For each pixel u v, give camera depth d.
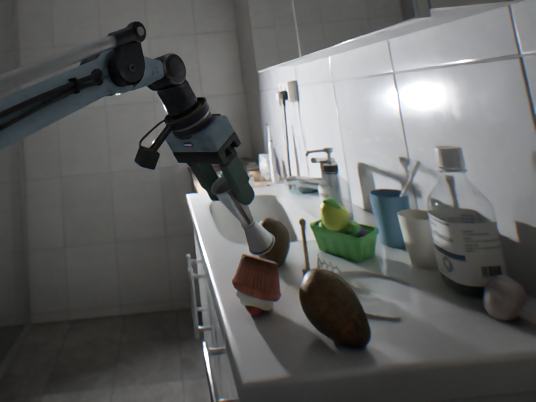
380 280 0.638
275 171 1.527
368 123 0.965
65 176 2.279
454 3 0.526
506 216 0.592
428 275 0.640
